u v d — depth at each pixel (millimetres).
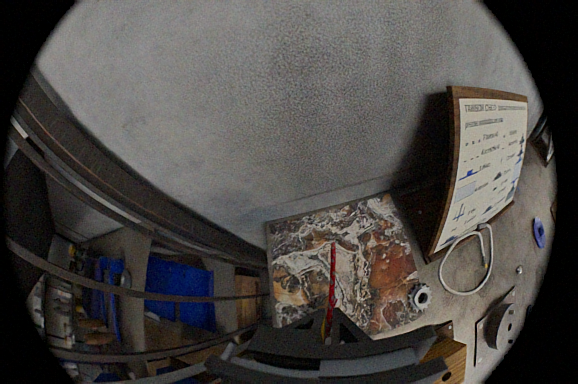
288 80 145
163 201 258
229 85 142
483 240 175
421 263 244
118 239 380
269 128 197
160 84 121
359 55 117
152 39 77
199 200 322
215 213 377
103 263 289
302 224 397
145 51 84
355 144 229
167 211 262
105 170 146
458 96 95
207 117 171
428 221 271
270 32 100
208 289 597
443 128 188
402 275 251
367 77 138
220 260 398
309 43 111
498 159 107
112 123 134
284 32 101
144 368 124
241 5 74
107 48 57
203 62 115
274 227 418
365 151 243
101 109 110
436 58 92
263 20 89
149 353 113
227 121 181
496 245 141
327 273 316
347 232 348
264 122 189
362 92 155
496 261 125
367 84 146
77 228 463
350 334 68
